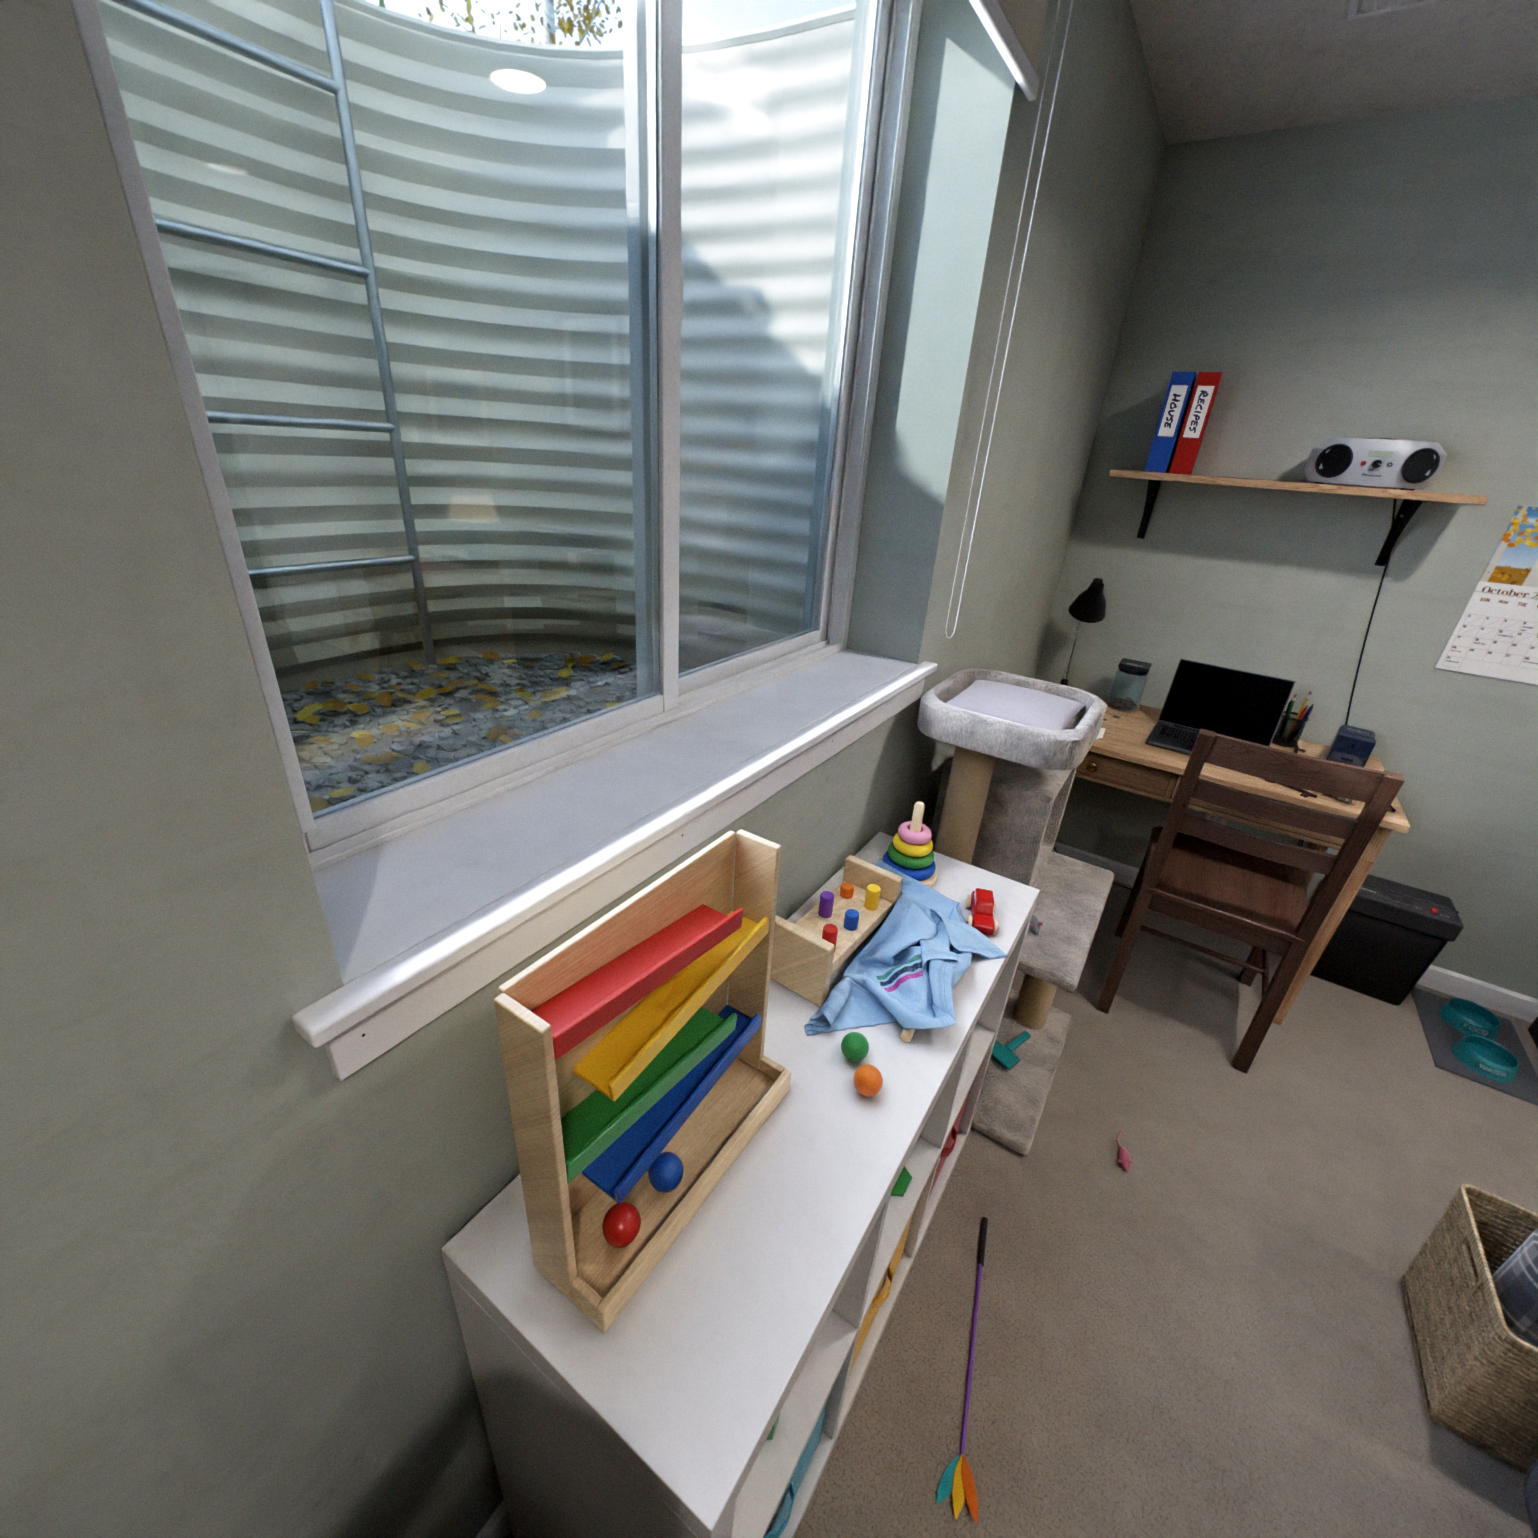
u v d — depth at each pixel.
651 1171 0.750
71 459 0.334
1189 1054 1.973
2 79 0.286
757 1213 0.758
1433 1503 1.131
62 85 0.299
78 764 0.369
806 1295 0.688
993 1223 1.500
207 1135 0.486
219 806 0.432
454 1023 0.653
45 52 0.293
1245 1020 2.111
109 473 0.347
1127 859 2.733
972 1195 1.554
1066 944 1.531
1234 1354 1.305
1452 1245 1.308
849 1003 1.052
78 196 0.312
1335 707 2.201
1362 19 1.391
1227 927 1.863
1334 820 1.615
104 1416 0.483
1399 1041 2.073
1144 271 2.104
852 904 1.173
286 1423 0.623
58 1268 0.432
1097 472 2.349
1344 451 1.831
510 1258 0.701
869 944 1.113
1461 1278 1.250
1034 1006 1.942
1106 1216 1.530
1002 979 1.445
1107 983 2.072
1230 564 2.229
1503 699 1.979
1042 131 1.206
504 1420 0.803
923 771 1.756
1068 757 1.283
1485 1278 1.181
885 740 1.444
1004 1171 1.611
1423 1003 2.228
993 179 1.118
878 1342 1.277
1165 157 1.993
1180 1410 1.222
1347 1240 1.516
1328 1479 1.150
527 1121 0.579
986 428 1.407
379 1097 0.604
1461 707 2.034
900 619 1.463
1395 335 1.858
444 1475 0.861
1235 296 2.009
